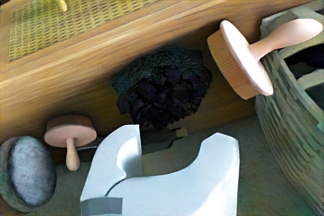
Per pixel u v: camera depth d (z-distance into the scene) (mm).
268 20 276
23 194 398
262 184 426
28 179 417
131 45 307
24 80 353
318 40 241
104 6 350
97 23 340
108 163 183
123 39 299
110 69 342
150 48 312
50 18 393
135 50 314
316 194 329
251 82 231
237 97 416
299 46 246
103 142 209
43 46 370
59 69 337
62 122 431
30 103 401
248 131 474
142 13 315
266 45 242
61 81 359
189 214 130
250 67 236
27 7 437
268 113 358
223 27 253
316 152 263
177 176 158
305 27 222
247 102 432
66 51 328
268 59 290
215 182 145
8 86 363
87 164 603
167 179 157
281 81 268
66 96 390
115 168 177
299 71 357
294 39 227
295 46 249
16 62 383
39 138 505
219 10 269
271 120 359
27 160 433
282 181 419
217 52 256
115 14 333
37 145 464
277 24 270
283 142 330
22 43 396
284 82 264
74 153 425
